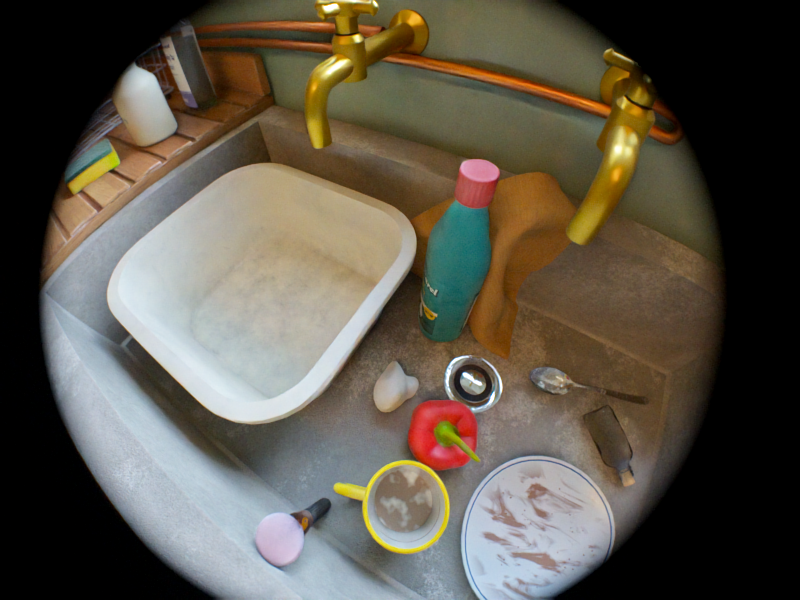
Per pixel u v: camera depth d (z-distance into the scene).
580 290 0.404
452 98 0.374
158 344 0.306
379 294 0.333
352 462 0.365
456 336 0.436
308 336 0.457
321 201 0.461
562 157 0.352
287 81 0.491
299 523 0.219
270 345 0.451
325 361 0.292
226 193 0.471
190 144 0.440
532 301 0.473
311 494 0.345
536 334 0.452
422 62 0.341
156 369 0.436
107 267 0.394
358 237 0.468
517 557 0.295
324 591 0.196
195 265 0.469
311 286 0.509
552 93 0.291
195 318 0.481
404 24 0.316
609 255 0.341
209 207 0.455
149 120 0.408
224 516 0.214
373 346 0.450
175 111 0.524
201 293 0.495
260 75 0.483
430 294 0.357
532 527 0.311
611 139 0.186
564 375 0.403
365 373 0.427
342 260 0.531
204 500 0.215
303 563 0.224
